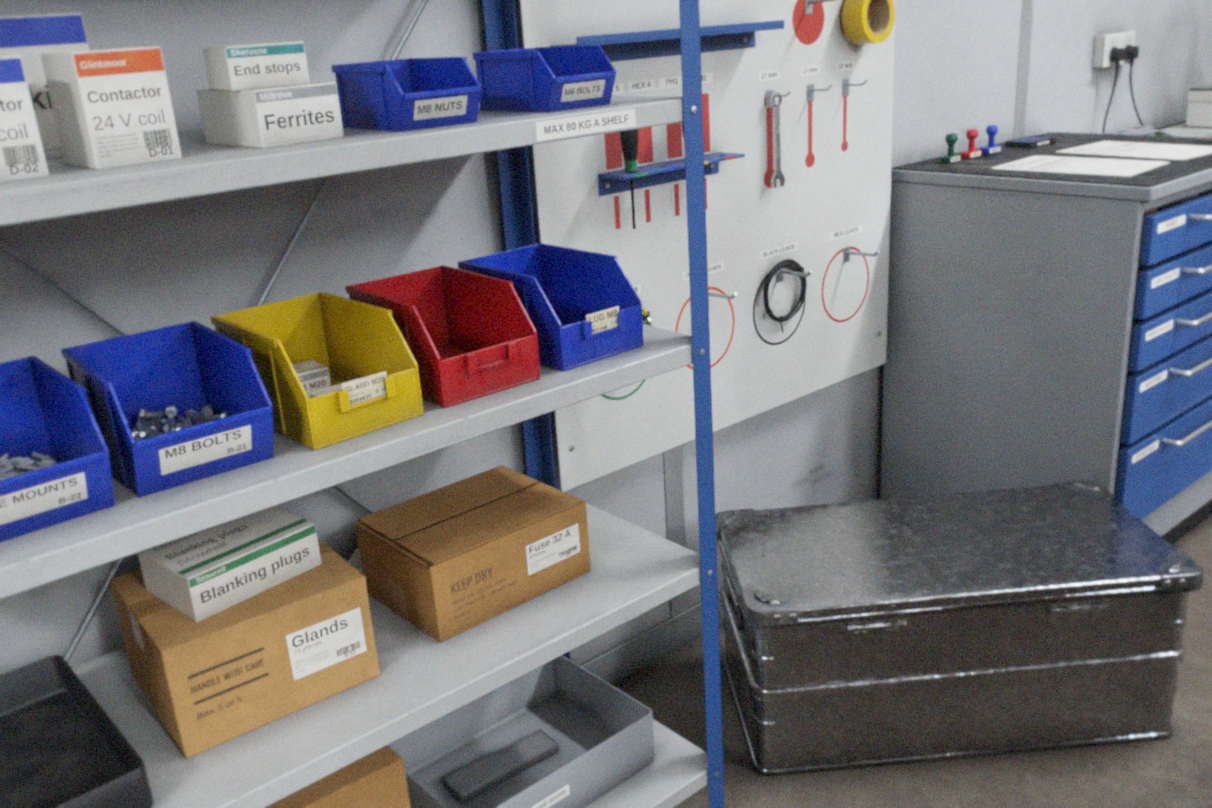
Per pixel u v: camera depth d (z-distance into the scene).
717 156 2.017
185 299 1.531
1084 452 2.304
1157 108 3.341
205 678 1.293
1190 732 2.020
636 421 2.098
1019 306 2.329
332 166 1.134
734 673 2.188
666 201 2.022
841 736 1.965
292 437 1.281
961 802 1.884
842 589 1.912
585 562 1.666
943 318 2.483
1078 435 2.304
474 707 1.898
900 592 1.889
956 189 2.370
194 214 1.513
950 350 2.492
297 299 1.433
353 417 1.270
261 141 1.155
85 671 1.500
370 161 1.161
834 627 1.887
